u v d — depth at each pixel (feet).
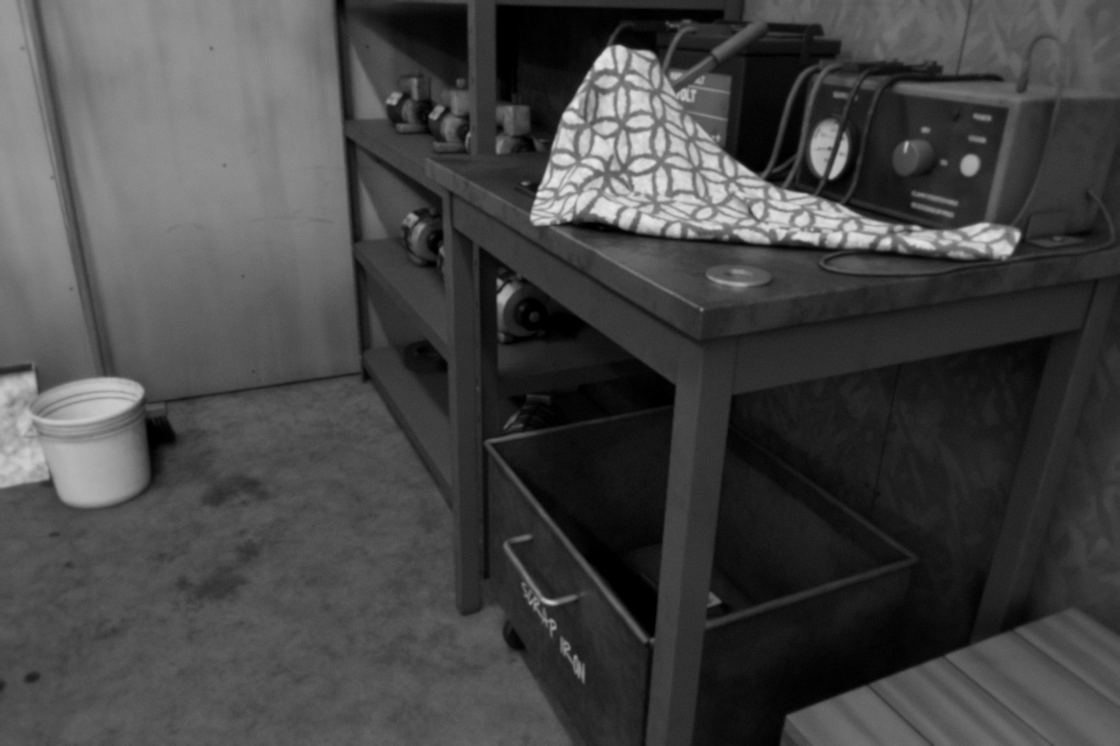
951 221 3.104
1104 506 3.453
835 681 3.952
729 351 2.494
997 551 3.705
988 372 3.857
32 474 6.796
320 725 4.589
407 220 7.437
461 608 5.404
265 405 8.159
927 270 2.696
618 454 5.191
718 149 3.567
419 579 5.765
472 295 4.619
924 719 2.930
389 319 8.785
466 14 7.975
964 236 2.987
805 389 5.020
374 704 4.735
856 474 4.736
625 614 3.436
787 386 5.166
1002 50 3.557
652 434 5.246
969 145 2.988
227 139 7.517
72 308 7.501
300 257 8.169
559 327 6.132
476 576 5.354
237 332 8.183
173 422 7.791
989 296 2.911
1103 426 3.407
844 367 2.741
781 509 4.678
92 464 6.286
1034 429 3.452
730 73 4.074
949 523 4.192
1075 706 3.001
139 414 6.496
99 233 7.370
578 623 3.943
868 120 3.255
